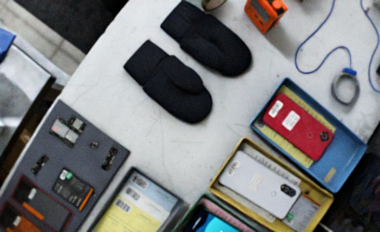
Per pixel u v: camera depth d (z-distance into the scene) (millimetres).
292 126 629
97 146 631
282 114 630
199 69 646
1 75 642
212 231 619
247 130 641
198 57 621
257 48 648
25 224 621
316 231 606
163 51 634
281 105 630
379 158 561
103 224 627
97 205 634
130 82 645
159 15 651
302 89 615
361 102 644
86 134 632
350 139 636
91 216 633
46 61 1288
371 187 526
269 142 640
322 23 649
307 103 640
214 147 640
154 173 637
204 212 621
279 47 649
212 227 619
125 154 631
